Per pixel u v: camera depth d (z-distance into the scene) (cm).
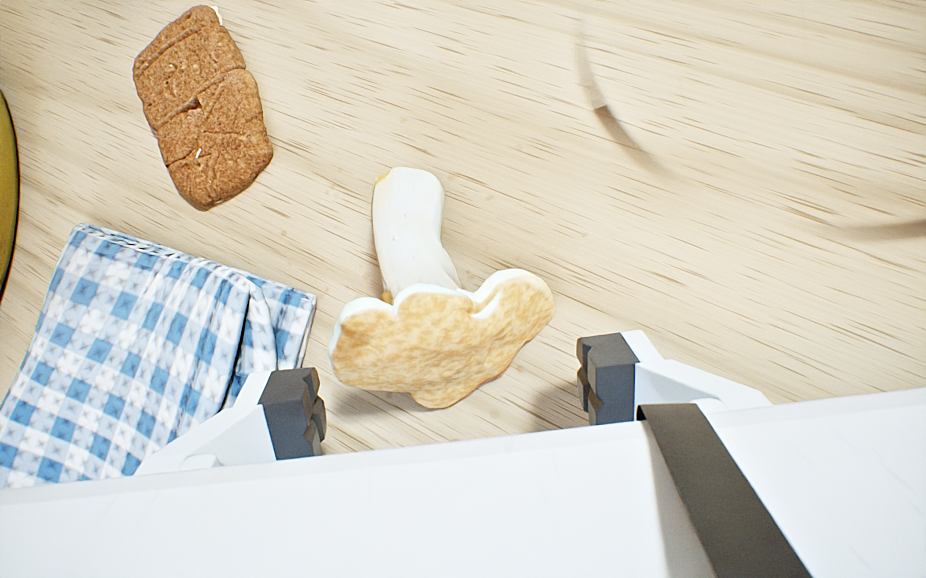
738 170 16.1
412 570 7.0
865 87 15.0
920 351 14.4
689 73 16.6
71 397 21.9
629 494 7.8
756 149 15.9
